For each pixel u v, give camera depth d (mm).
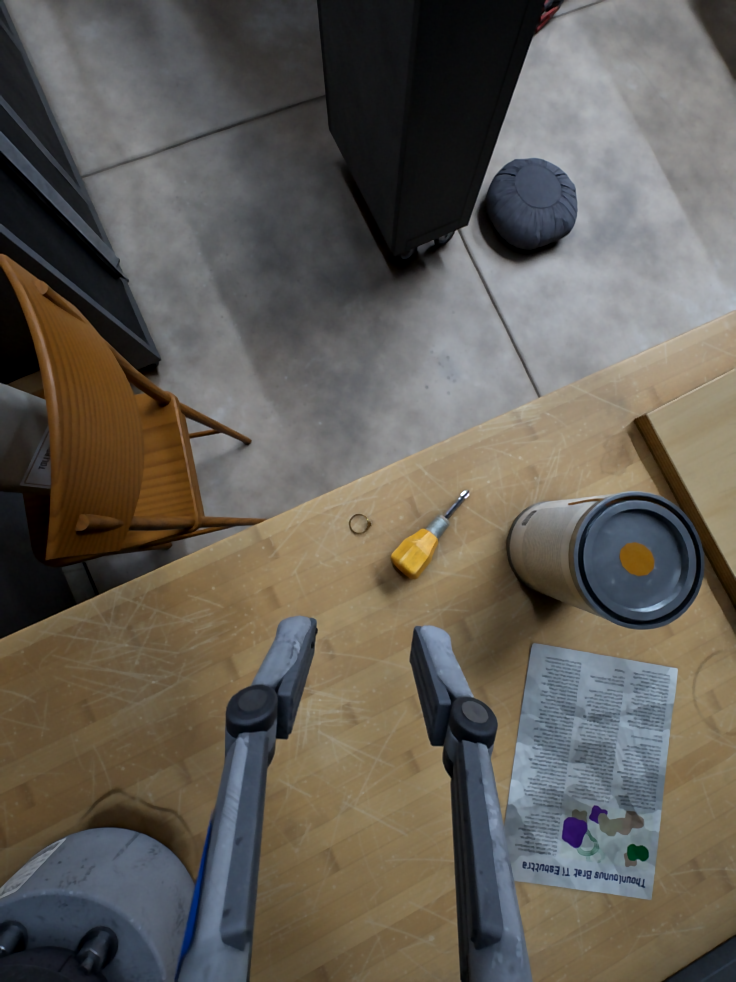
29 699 262
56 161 1053
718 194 1421
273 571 280
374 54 782
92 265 977
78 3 1309
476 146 921
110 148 1275
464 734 75
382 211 1100
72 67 1289
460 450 297
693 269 1389
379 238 1315
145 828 260
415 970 265
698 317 1375
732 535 291
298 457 1236
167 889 239
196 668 271
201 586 276
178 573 275
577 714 286
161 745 265
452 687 87
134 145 1282
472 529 293
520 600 291
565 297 1345
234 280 1268
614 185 1394
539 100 1401
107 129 1280
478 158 960
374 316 1292
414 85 716
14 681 262
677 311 1371
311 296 1282
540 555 237
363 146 1022
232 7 1347
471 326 1313
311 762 271
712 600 301
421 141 838
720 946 278
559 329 1334
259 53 1340
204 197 1284
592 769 284
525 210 1243
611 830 281
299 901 264
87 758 262
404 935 266
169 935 225
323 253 1297
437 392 1286
